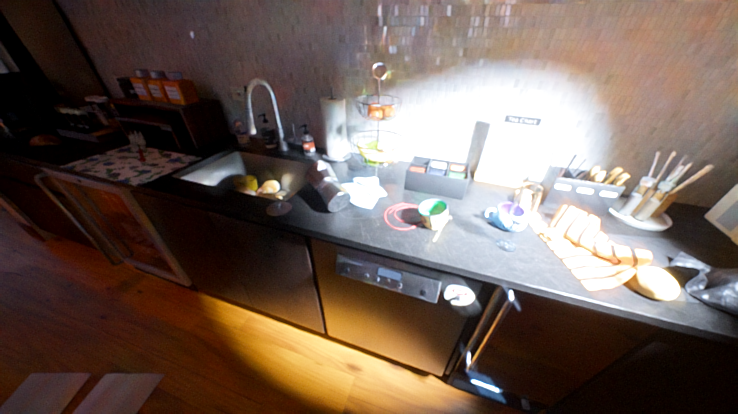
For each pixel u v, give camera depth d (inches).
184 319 57.32
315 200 37.95
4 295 61.56
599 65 33.49
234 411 43.59
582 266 27.37
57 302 60.26
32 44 54.47
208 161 49.98
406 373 49.01
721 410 27.77
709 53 29.79
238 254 43.95
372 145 43.62
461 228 33.05
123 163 47.10
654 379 28.43
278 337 54.33
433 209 33.95
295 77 48.42
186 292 63.24
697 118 33.30
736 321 22.74
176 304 60.42
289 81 49.29
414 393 46.29
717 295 23.51
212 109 55.31
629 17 30.24
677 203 39.19
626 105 34.89
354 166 48.01
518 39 34.67
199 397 45.16
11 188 63.56
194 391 45.90
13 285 63.99
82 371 48.23
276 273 43.35
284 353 51.64
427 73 40.66
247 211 35.29
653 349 26.07
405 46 39.54
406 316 37.70
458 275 29.58
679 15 28.92
